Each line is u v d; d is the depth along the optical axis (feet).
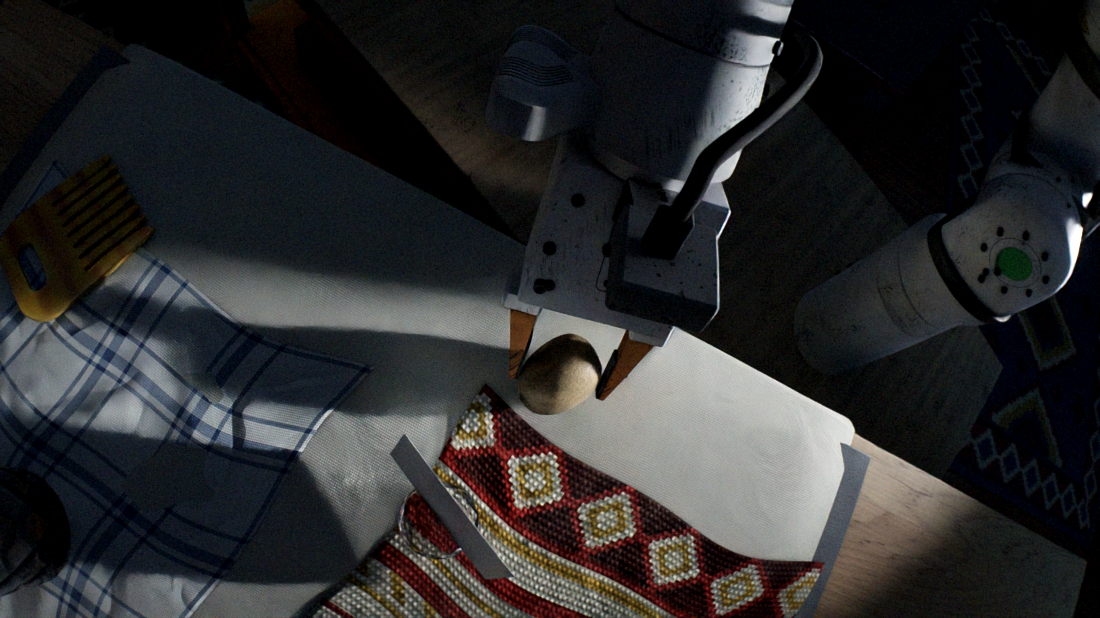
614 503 1.205
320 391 1.230
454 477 1.198
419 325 1.303
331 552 1.121
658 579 1.154
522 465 1.218
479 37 2.247
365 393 1.241
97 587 1.022
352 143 3.704
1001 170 1.110
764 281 2.016
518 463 1.219
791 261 2.054
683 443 1.265
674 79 0.765
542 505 1.194
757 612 1.134
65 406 1.149
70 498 1.080
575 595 1.130
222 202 1.354
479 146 2.084
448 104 2.131
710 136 0.795
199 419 1.179
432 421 1.236
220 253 1.312
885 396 1.907
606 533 1.182
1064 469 3.852
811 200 2.154
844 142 4.757
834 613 1.160
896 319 1.485
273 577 1.089
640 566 1.162
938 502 1.273
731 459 1.259
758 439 1.279
